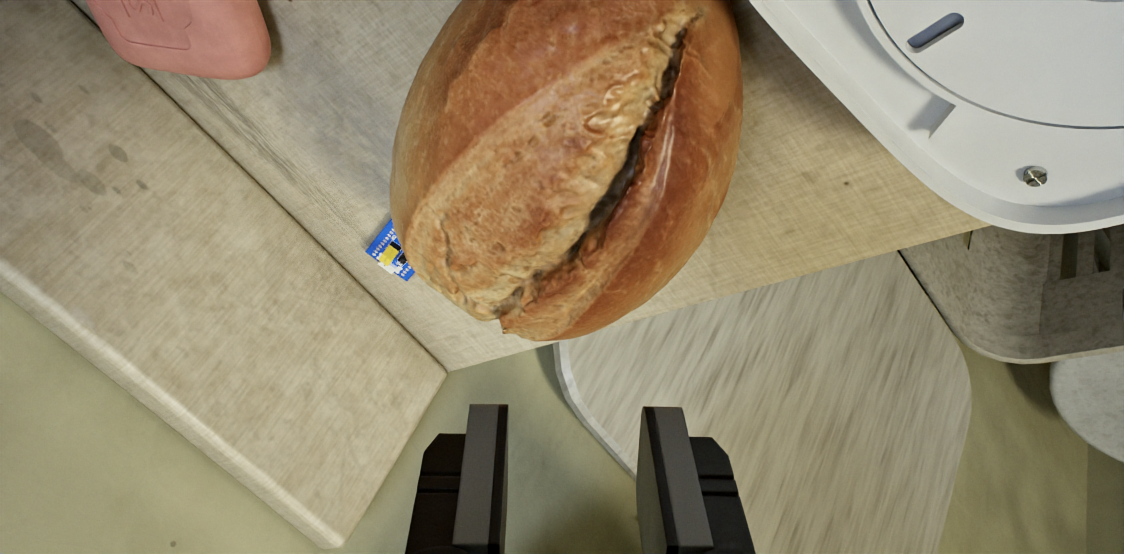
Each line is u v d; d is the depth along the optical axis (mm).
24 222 353
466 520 142
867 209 318
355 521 418
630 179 259
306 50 360
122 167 383
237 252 409
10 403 353
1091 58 217
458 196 265
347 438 425
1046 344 819
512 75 247
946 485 774
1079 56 217
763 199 330
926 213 310
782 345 655
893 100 249
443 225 275
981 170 254
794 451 644
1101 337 792
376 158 387
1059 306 838
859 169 308
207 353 389
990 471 956
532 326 300
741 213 338
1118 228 861
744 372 621
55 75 374
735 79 264
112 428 375
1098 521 1095
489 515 143
